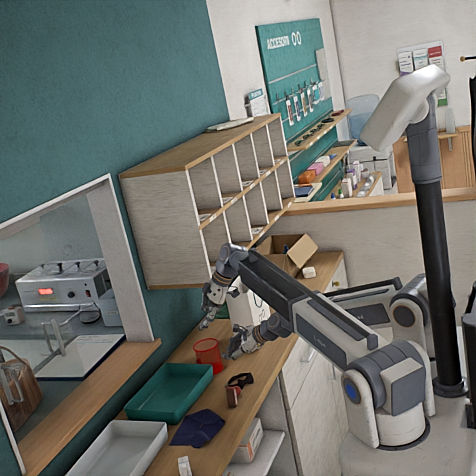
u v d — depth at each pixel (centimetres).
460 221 269.5
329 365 259.3
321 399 245.3
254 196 254.4
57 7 181.2
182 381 204.2
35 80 170.2
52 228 327.2
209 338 209.5
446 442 120.3
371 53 496.0
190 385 200.6
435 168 120.4
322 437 242.8
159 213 202.1
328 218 291.6
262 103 326.6
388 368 119.2
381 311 155.6
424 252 127.5
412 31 479.3
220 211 214.0
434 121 118.5
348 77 509.0
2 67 159.1
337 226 291.3
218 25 287.8
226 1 298.7
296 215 297.1
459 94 482.5
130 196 204.0
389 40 487.7
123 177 202.4
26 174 164.3
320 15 463.7
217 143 225.5
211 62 277.7
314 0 450.8
